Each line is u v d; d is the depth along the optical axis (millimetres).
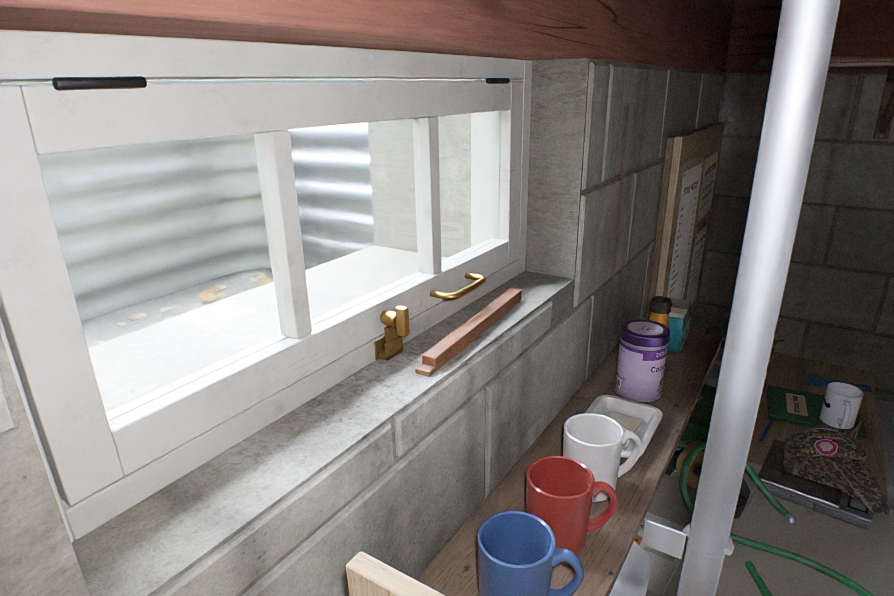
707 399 1570
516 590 567
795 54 192
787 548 1162
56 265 367
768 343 230
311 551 492
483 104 785
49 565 309
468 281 839
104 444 416
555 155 914
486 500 786
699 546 273
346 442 529
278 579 462
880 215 1730
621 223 1122
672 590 1073
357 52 563
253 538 432
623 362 1022
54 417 383
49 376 375
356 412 578
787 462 1348
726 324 2095
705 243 1888
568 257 958
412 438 602
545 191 943
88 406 401
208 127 442
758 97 1814
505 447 828
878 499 1227
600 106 899
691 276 1755
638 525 737
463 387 679
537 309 849
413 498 628
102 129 376
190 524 429
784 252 216
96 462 413
